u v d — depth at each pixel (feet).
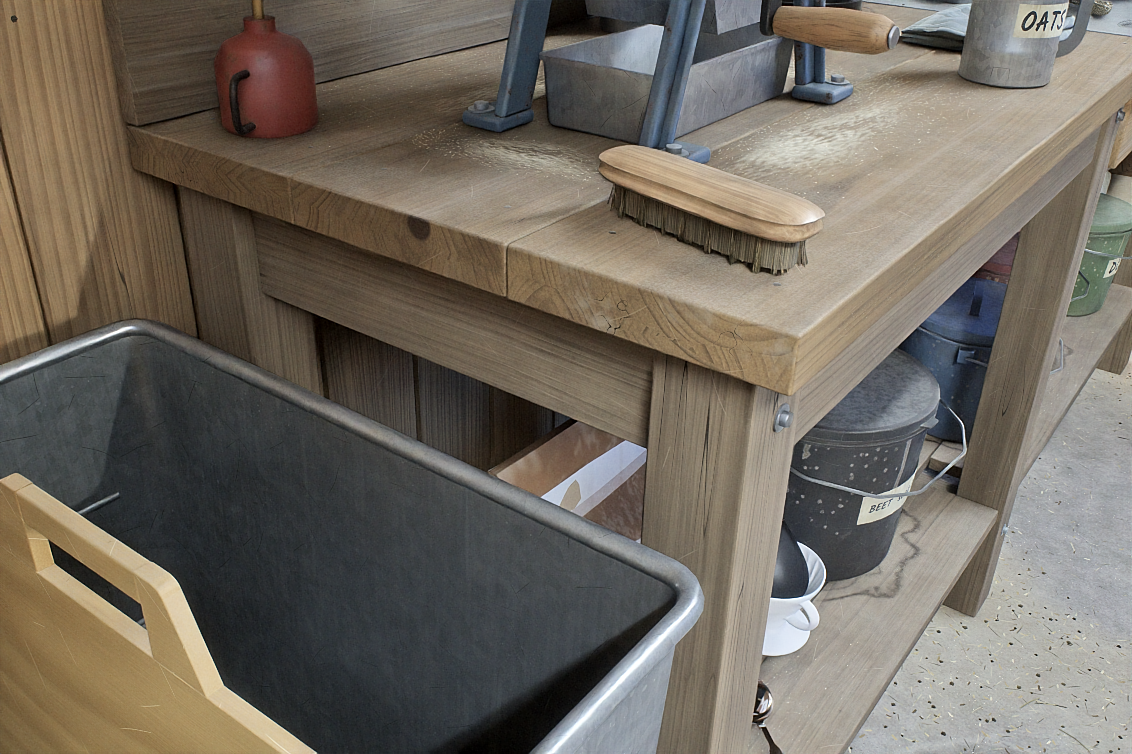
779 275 2.011
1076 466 6.576
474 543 2.237
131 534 2.938
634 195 2.208
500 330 2.398
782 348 1.818
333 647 2.730
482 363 2.478
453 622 2.378
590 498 3.481
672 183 2.085
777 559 3.991
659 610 1.972
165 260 3.047
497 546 2.194
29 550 1.964
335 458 2.438
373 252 2.563
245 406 2.594
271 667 2.971
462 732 2.505
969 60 3.398
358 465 2.393
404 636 2.515
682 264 2.048
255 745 1.675
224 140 2.689
